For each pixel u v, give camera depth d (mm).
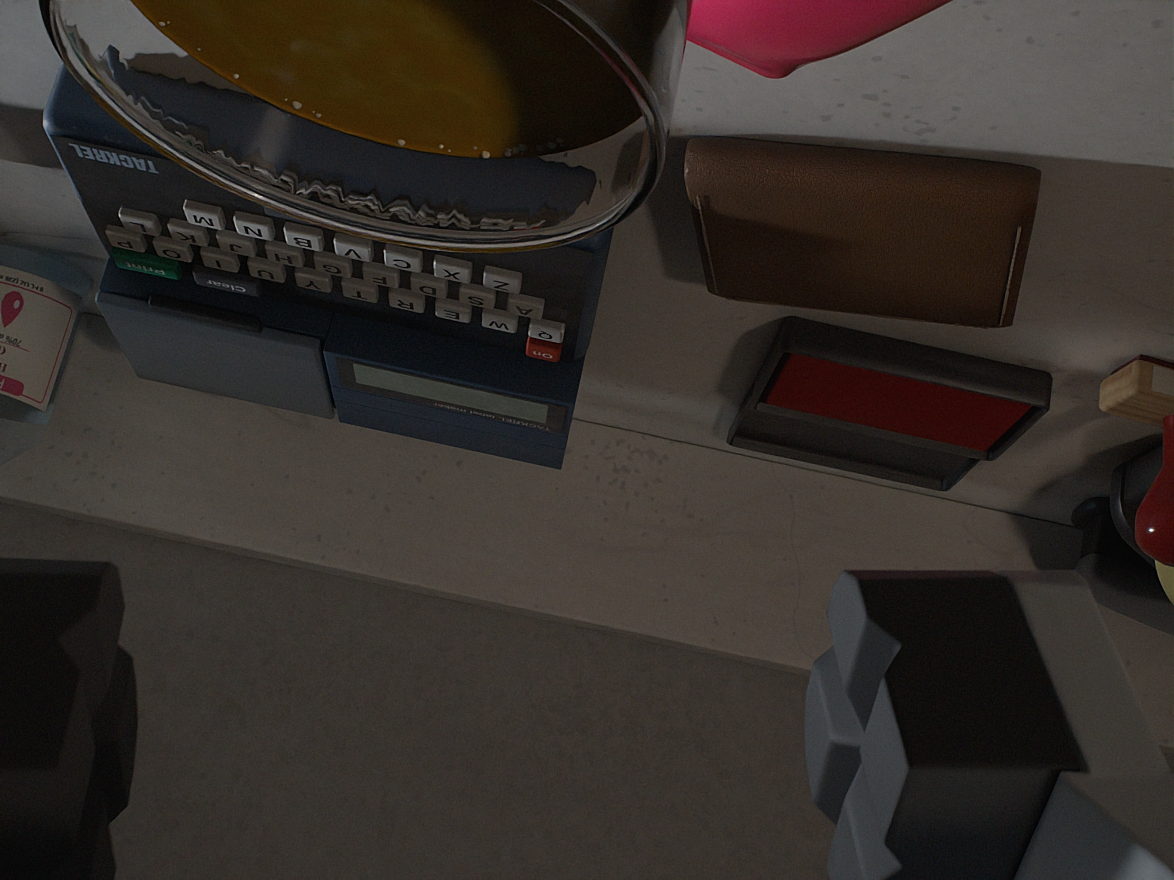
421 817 748
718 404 735
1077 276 550
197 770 747
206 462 770
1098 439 684
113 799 96
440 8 222
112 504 760
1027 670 89
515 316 591
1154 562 691
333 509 768
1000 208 484
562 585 766
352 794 749
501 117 247
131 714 99
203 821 740
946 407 648
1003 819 87
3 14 527
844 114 483
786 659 764
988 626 92
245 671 762
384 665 768
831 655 102
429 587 761
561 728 766
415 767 755
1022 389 624
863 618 92
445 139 257
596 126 244
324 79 247
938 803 85
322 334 628
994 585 94
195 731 752
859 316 616
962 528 791
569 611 762
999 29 428
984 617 92
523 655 775
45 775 79
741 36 386
